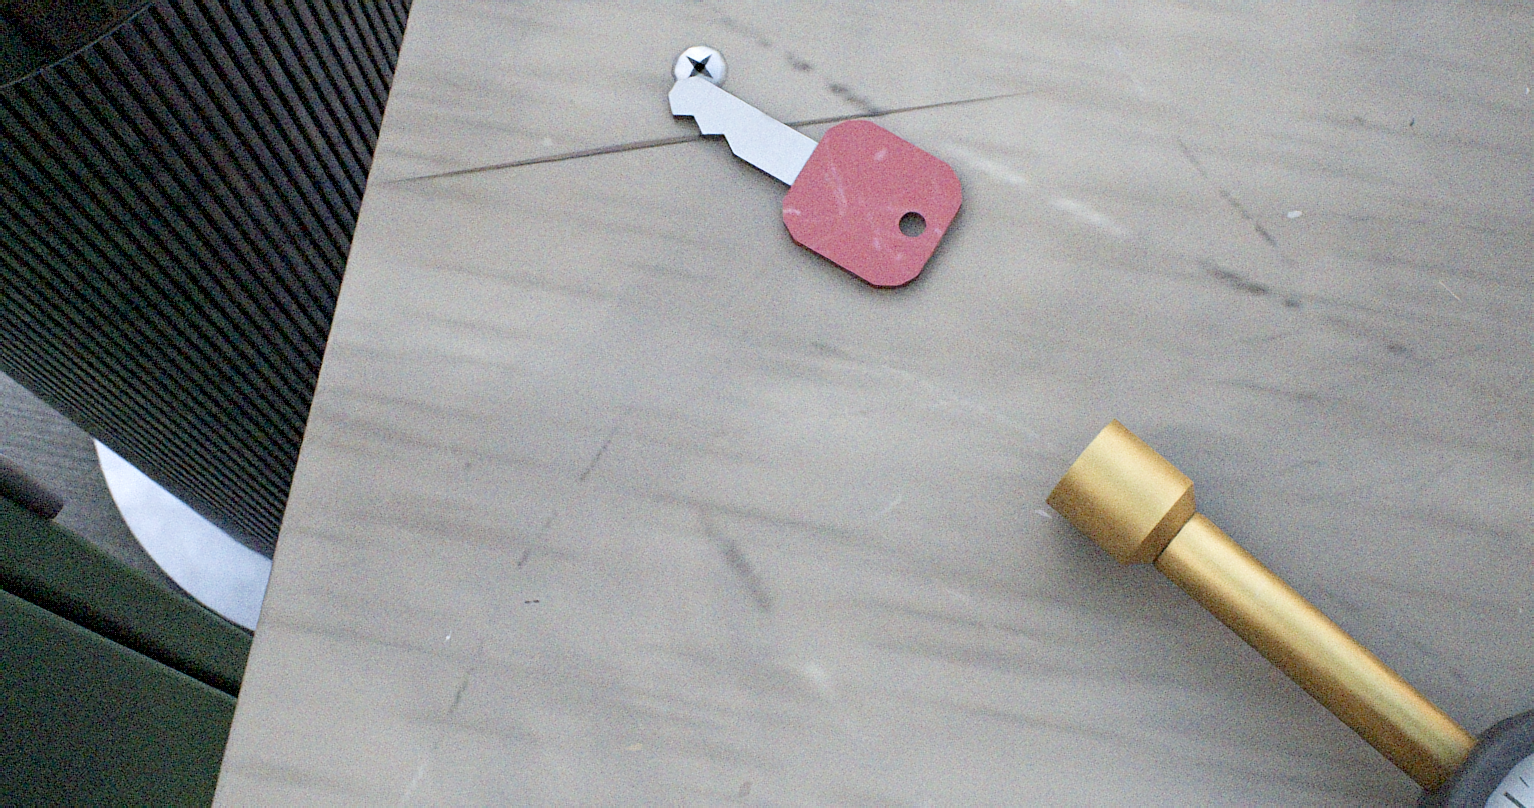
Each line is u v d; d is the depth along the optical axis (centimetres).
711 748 34.5
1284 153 36.5
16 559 44.1
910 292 36.1
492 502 35.5
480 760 34.5
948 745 34.4
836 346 35.9
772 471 35.5
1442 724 32.8
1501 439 35.3
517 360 36.0
